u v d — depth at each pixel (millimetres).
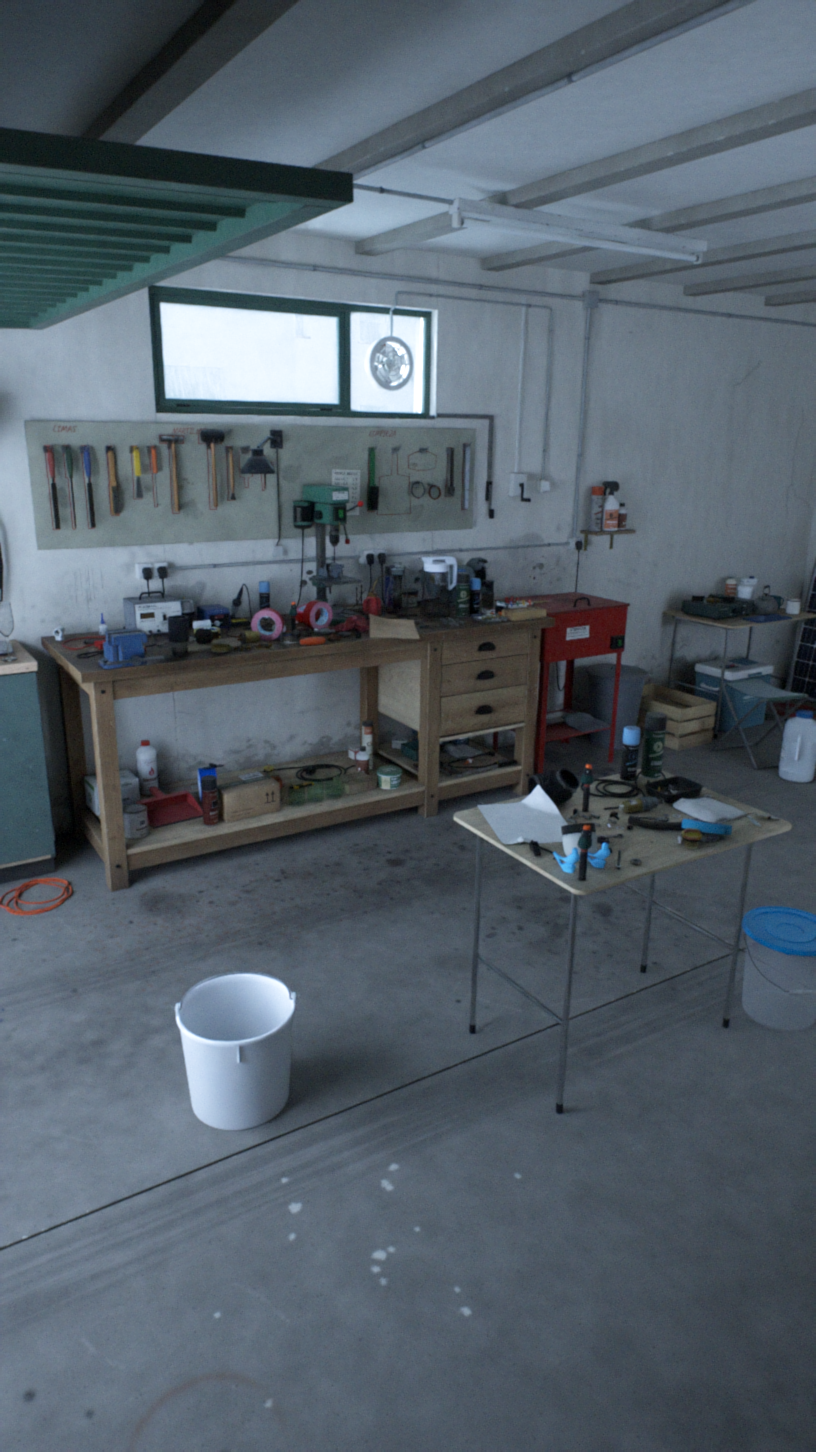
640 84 2241
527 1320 1891
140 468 3835
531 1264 2019
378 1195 2196
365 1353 1818
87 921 3398
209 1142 2352
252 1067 2334
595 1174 2267
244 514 4160
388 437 4439
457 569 4656
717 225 3717
